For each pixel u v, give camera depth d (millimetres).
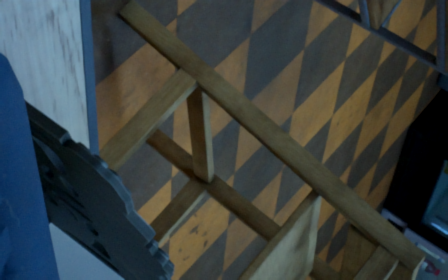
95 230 316
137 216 263
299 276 1967
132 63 2099
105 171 245
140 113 1825
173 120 2425
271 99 2919
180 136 2512
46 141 259
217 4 2286
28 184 83
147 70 2173
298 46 2871
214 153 2770
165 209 2184
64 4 343
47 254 87
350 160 4096
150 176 2490
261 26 2567
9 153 80
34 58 346
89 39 368
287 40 2771
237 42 2494
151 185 2525
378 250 1679
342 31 3128
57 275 90
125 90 2138
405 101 4358
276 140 1789
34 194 84
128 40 2033
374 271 1657
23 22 329
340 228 4635
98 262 376
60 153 257
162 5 2074
